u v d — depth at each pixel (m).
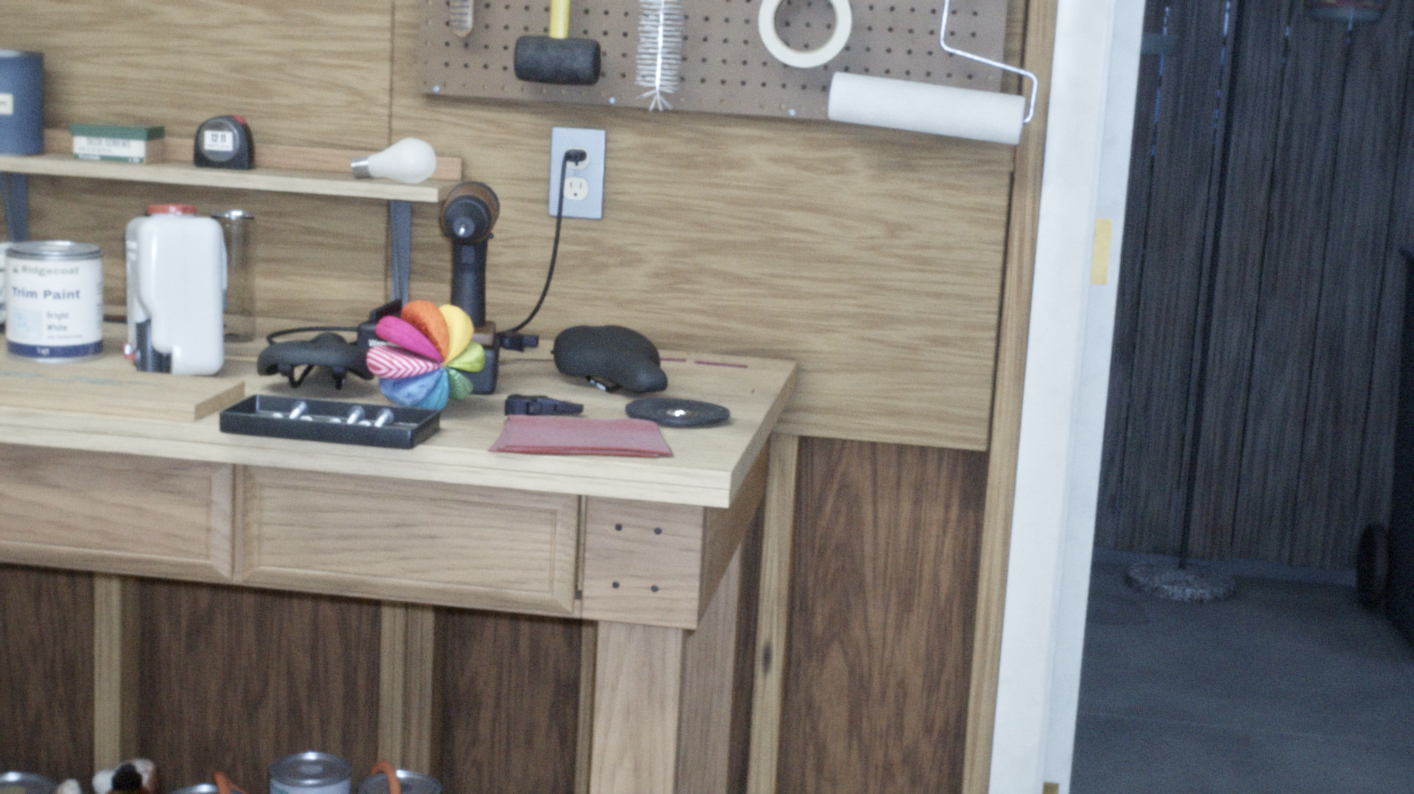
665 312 2.591
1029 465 2.545
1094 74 2.453
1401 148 4.807
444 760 2.845
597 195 2.571
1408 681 4.300
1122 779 3.643
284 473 2.033
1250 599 4.843
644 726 2.086
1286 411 4.958
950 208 2.516
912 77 2.470
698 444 2.057
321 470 2.003
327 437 1.965
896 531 2.693
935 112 2.405
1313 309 4.905
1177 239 4.921
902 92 2.411
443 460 1.982
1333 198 4.851
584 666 2.707
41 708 2.919
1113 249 2.653
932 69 2.464
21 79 2.554
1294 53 4.803
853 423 2.583
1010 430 2.556
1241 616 4.698
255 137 2.625
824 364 2.574
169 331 2.204
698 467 1.956
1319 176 4.846
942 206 2.517
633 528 2.009
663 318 2.593
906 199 2.522
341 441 1.963
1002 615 2.601
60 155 2.616
